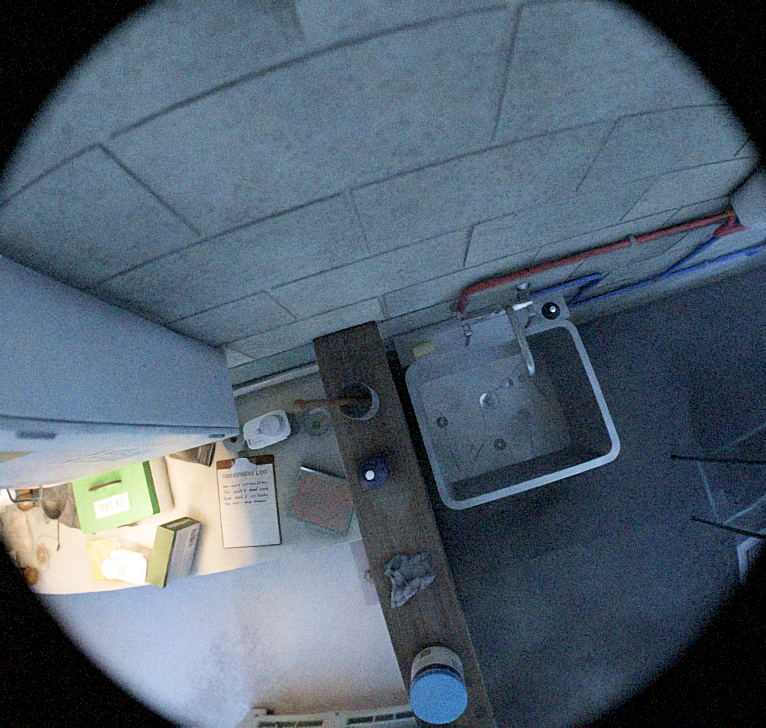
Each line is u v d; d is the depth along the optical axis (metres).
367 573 1.785
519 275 0.944
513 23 0.310
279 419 1.187
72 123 0.273
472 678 0.823
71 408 0.435
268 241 0.546
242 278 0.626
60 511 1.360
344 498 1.263
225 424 0.824
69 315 0.471
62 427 0.415
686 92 0.434
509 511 2.023
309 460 1.305
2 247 0.365
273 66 0.298
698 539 1.865
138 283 0.542
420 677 0.730
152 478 1.255
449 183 0.534
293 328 0.924
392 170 0.474
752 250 1.470
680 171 0.661
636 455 2.004
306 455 1.309
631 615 1.828
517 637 1.878
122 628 2.095
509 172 0.544
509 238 0.772
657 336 2.122
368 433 0.972
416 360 1.352
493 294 1.126
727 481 1.907
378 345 1.016
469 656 0.836
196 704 1.953
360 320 1.009
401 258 0.723
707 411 2.001
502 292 1.132
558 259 0.941
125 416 0.530
